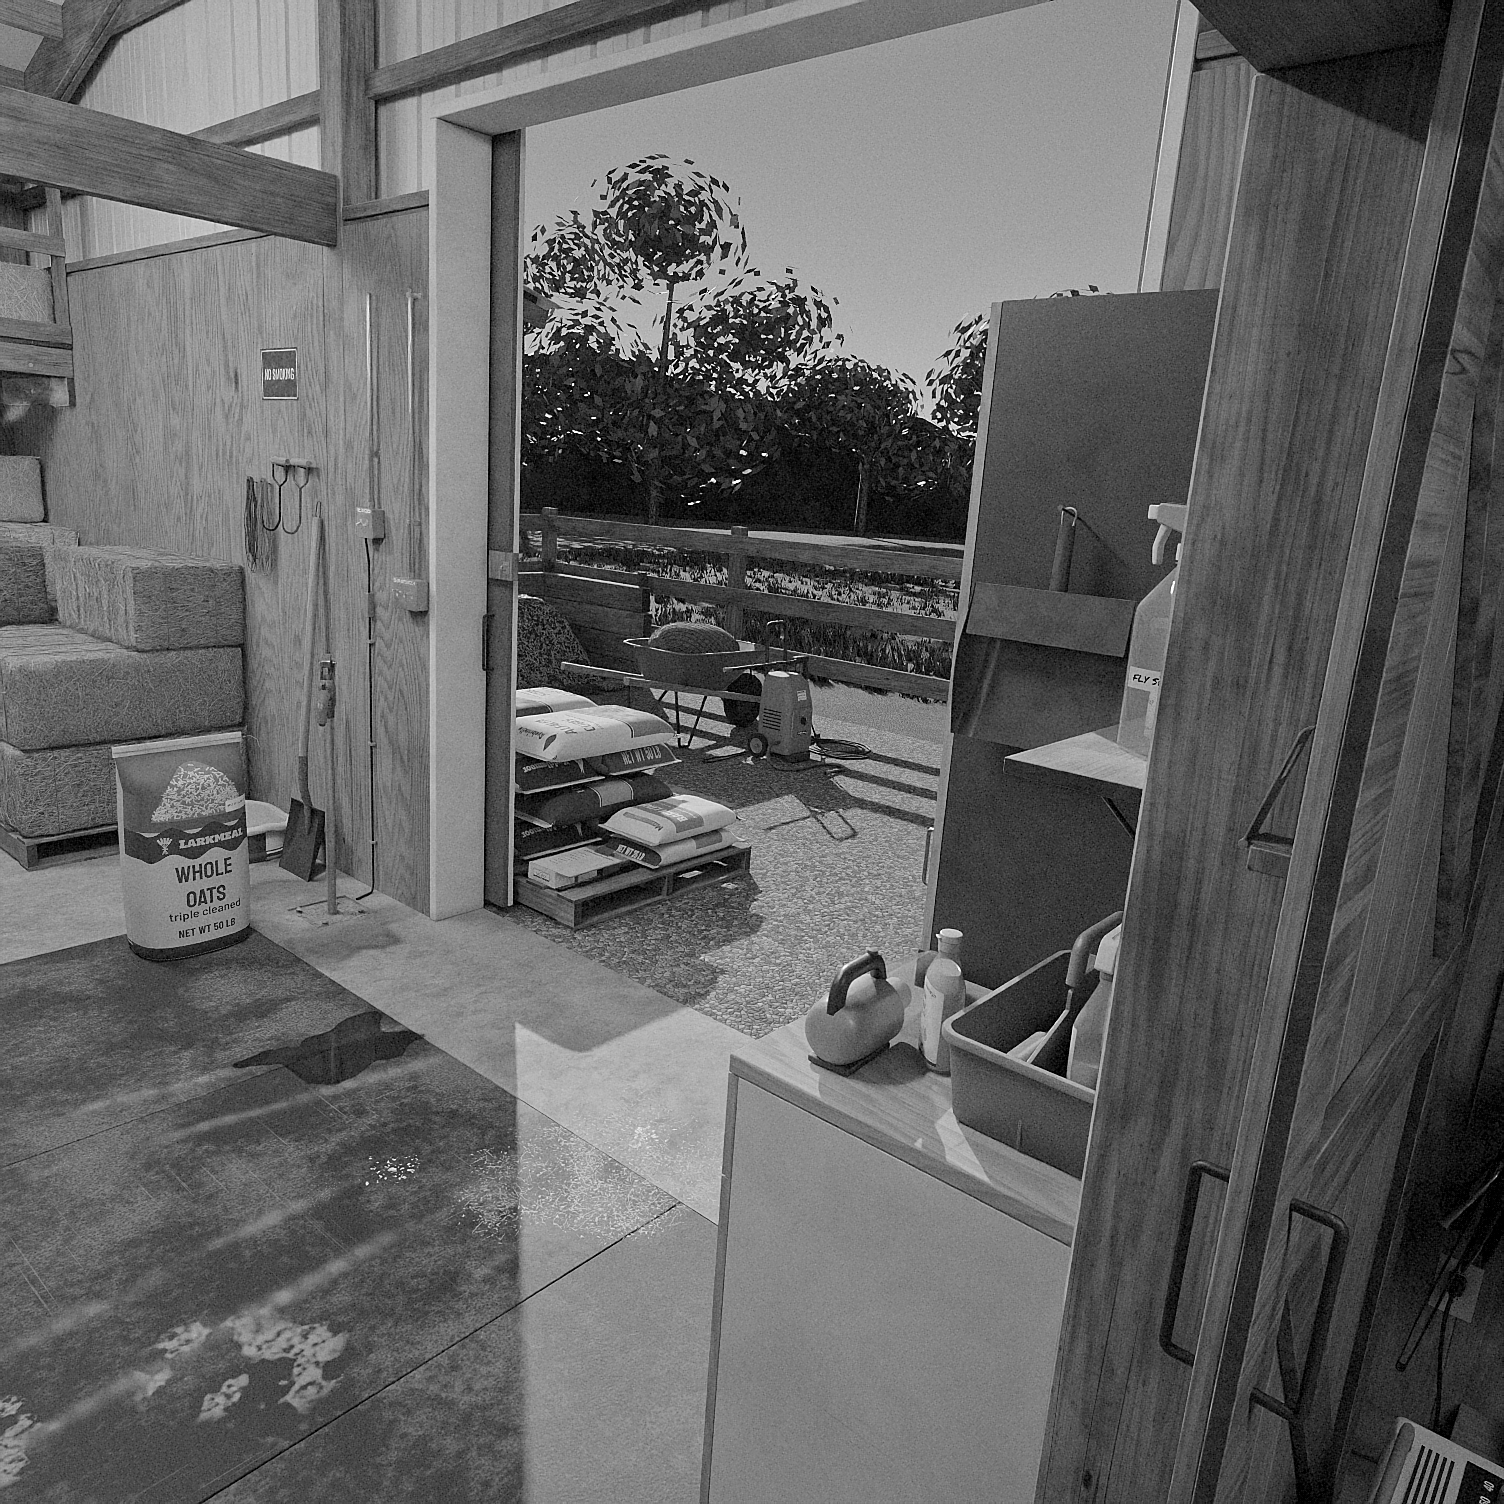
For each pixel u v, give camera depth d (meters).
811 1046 1.574
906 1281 1.442
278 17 4.380
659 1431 2.011
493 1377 2.106
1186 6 2.053
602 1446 1.972
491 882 4.302
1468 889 1.597
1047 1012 1.682
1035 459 1.710
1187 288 2.124
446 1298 2.297
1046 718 1.716
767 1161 1.580
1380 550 0.805
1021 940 1.840
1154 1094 1.066
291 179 3.835
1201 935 1.015
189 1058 3.132
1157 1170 1.074
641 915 4.368
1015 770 1.244
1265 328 0.912
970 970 1.913
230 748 3.818
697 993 3.737
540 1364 2.144
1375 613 0.812
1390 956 1.245
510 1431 1.990
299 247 4.173
